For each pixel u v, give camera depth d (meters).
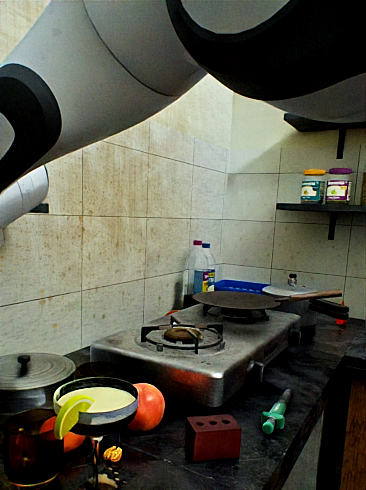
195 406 0.835
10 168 0.327
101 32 0.273
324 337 1.365
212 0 0.159
